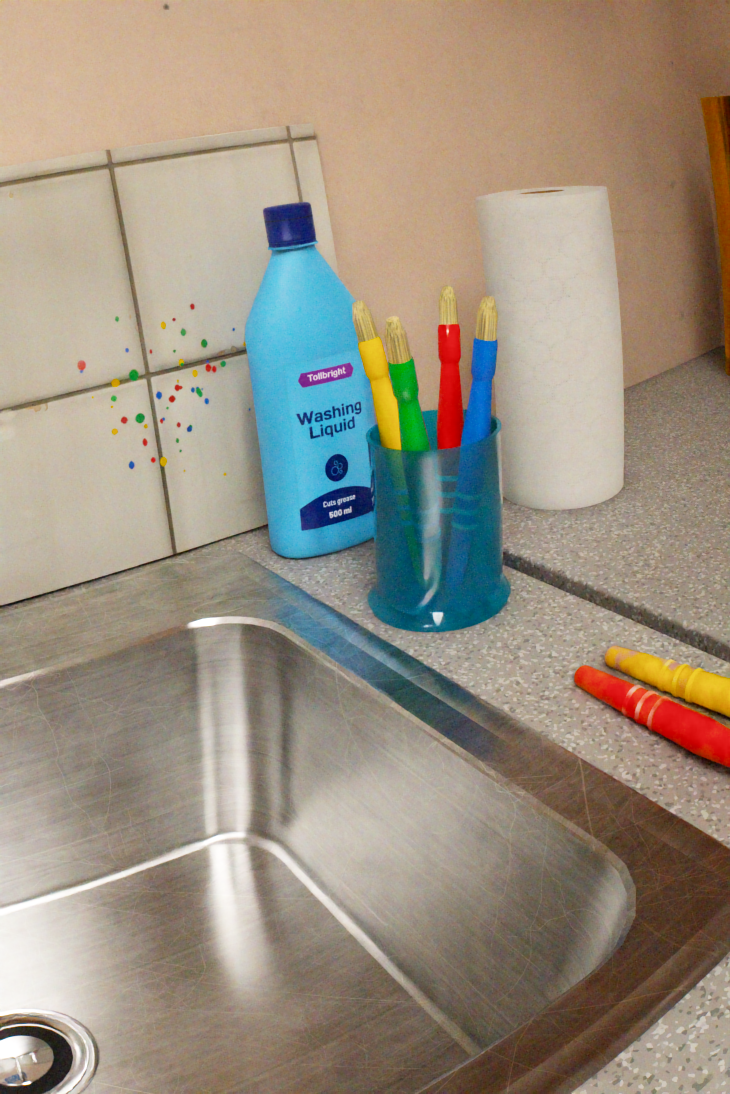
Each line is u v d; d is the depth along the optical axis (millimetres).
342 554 621
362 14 677
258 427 634
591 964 255
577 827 287
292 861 538
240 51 654
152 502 675
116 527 671
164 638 566
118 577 672
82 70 627
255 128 666
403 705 419
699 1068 145
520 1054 191
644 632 404
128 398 659
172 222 649
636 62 772
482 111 720
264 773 564
